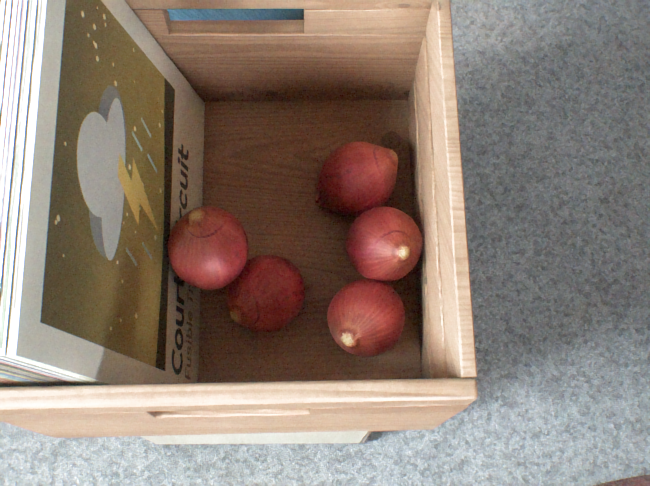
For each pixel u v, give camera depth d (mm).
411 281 863
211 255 744
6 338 526
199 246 742
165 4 741
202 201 880
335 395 622
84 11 652
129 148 712
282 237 872
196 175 867
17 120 570
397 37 802
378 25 781
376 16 767
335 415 702
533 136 1457
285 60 837
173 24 791
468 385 628
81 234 618
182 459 1278
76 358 596
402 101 922
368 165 821
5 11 594
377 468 1285
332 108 917
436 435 1303
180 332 790
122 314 673
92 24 663
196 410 689
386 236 786
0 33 588
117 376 656
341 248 871
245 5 745
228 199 882
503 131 1458
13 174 558
